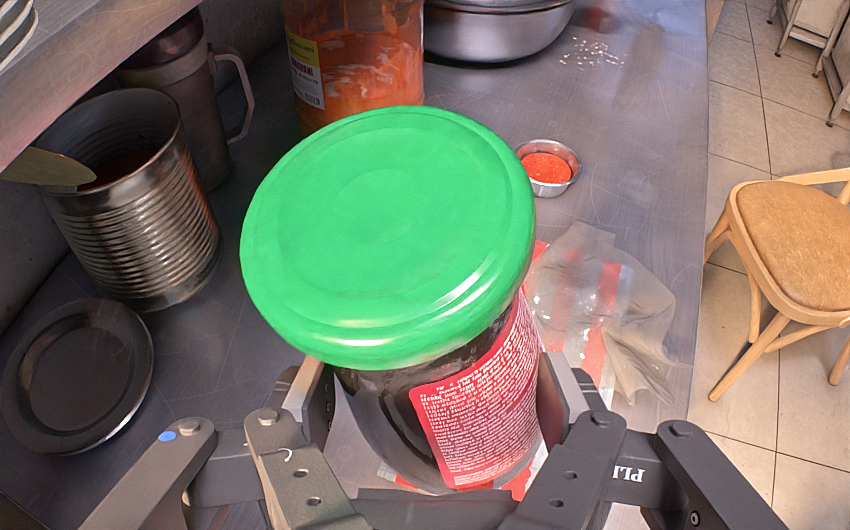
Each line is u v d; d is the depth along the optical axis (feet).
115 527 0.303
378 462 1.565
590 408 0.484
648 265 2.035
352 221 0.394
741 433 4.558
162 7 0.674
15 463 1.470
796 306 3.630
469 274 0.355
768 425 4.599
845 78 7.319
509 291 0.366
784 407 4.707
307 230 0.395
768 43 9.113
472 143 0.410
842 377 4.894
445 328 0.347
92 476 1.477
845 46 7.438
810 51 9.150
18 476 1.446
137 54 1.636
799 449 4.446
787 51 9.008
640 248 2.085
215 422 1.614
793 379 4.888
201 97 1.907
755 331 4.098
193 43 1.746
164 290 1.792
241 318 1.844
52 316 1.683
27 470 1.462
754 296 3.980
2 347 1.721
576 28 3.132
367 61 2.221
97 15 0.573
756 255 3.909
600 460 0.359
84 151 1.760
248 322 1.835
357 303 0.358
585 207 2.207
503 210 0.376
